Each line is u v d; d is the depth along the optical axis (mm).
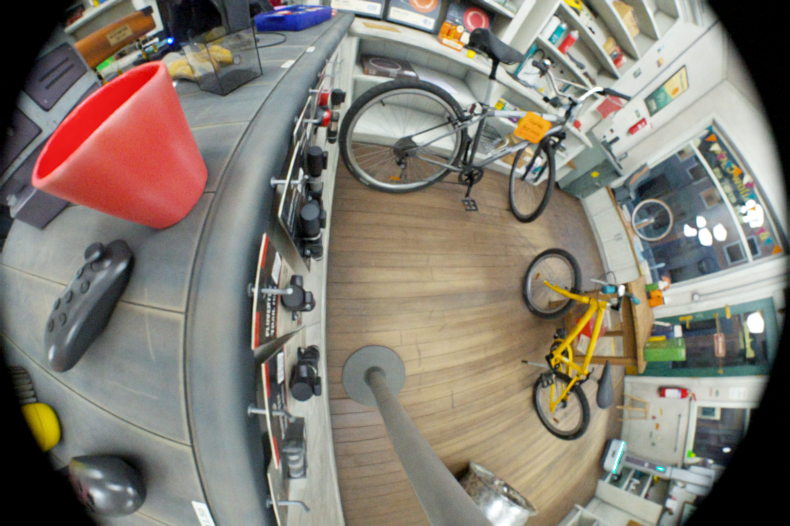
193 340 82
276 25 258
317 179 290
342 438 681
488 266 1237
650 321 650
